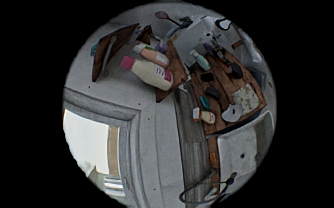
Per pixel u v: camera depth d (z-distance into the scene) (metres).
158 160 0.347
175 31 0.838
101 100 0.287
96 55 0.179
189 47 0.819
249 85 0.430
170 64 0.485
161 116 0.483
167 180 0.312
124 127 0.418
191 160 0.455
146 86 0.510
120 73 0.418
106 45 0.199
